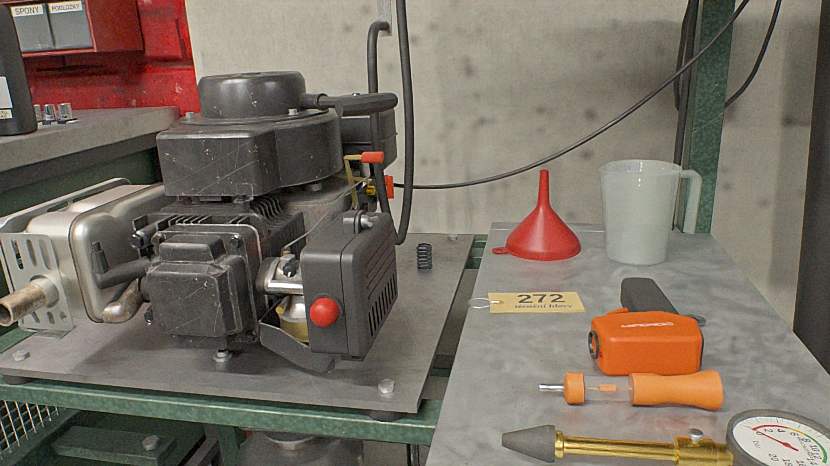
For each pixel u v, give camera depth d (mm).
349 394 493
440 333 590
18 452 670
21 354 573
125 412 545
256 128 552
